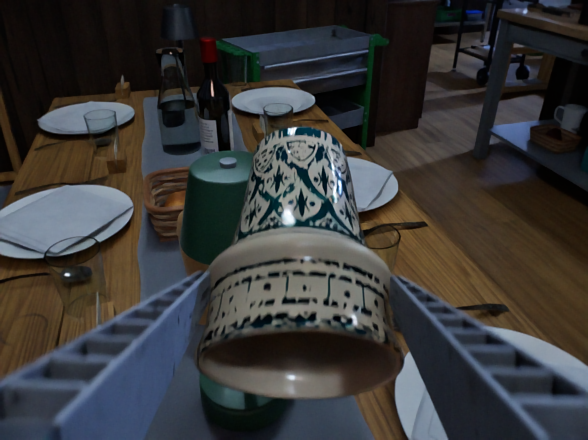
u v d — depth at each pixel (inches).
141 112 60.16
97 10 94.42
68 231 35.12
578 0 114.37
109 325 4.51
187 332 5.72
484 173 111.78
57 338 27.47
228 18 101.37
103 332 4.40
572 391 3.34
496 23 161.13
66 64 97.84
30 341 27.17
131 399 3.84
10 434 2.58
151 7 96.66
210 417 22.63
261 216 7.60
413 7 118.77
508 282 77.97
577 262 82.39
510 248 86.07
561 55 90.39
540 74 167.29
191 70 104.76
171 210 33.52
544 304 73.43
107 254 34.29
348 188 8.44
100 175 45.11
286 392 8.37
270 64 86.84
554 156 100.71
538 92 164.29
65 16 93.54
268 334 8.76
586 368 24.15
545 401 3.09
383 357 7.53
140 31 98.34
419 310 5.29
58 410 3.20
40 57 96.01
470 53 176.81
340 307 6.26
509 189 105.02
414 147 125.00
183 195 37.39
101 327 4.39
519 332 27.47
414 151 122.82
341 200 7.98
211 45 39.59
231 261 6.96
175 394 23.96
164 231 34.98
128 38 98.35
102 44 97.67
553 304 73.42
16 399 3.19
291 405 23.37
